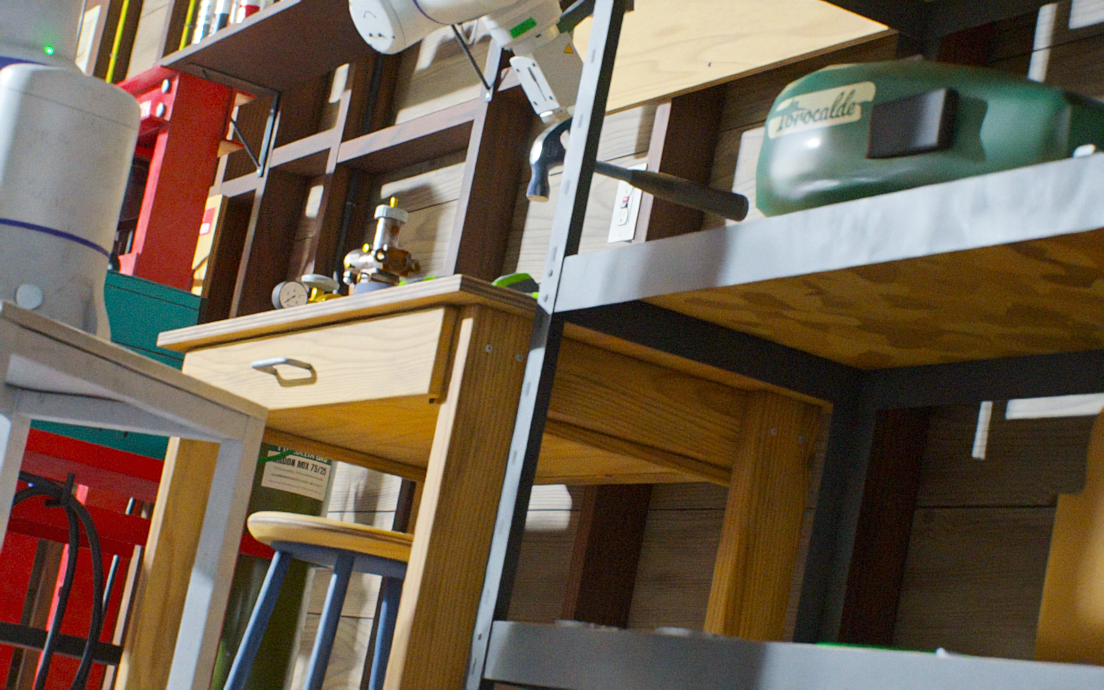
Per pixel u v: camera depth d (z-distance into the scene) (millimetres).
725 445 2842
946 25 2868
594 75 2648
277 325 3053
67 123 2494
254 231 4824
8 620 4641
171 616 3347
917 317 2502
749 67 3252
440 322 2670
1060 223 1890
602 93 2684
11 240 2470
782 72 3384
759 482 2816
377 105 4583
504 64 4025
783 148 2443
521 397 2607
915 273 2315
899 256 2067
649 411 2793
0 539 2762
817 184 2386
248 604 3759
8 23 2667
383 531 2859
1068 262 2162
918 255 2045
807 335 2700
